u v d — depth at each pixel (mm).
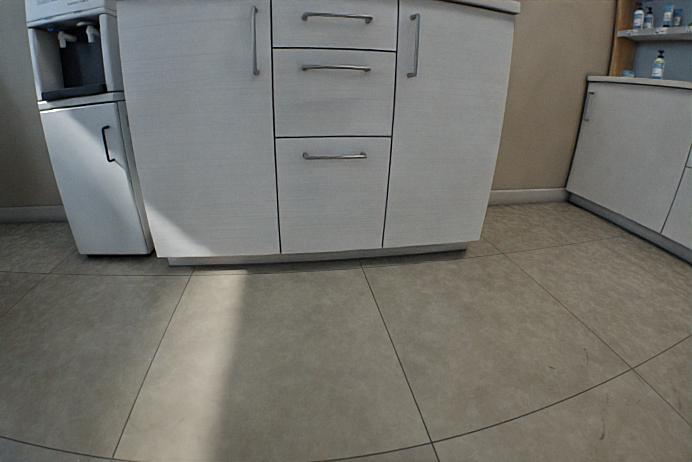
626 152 1148
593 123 1332
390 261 1033
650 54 1168
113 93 778
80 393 485
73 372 529
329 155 821
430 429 466
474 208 945
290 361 630
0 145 1104
